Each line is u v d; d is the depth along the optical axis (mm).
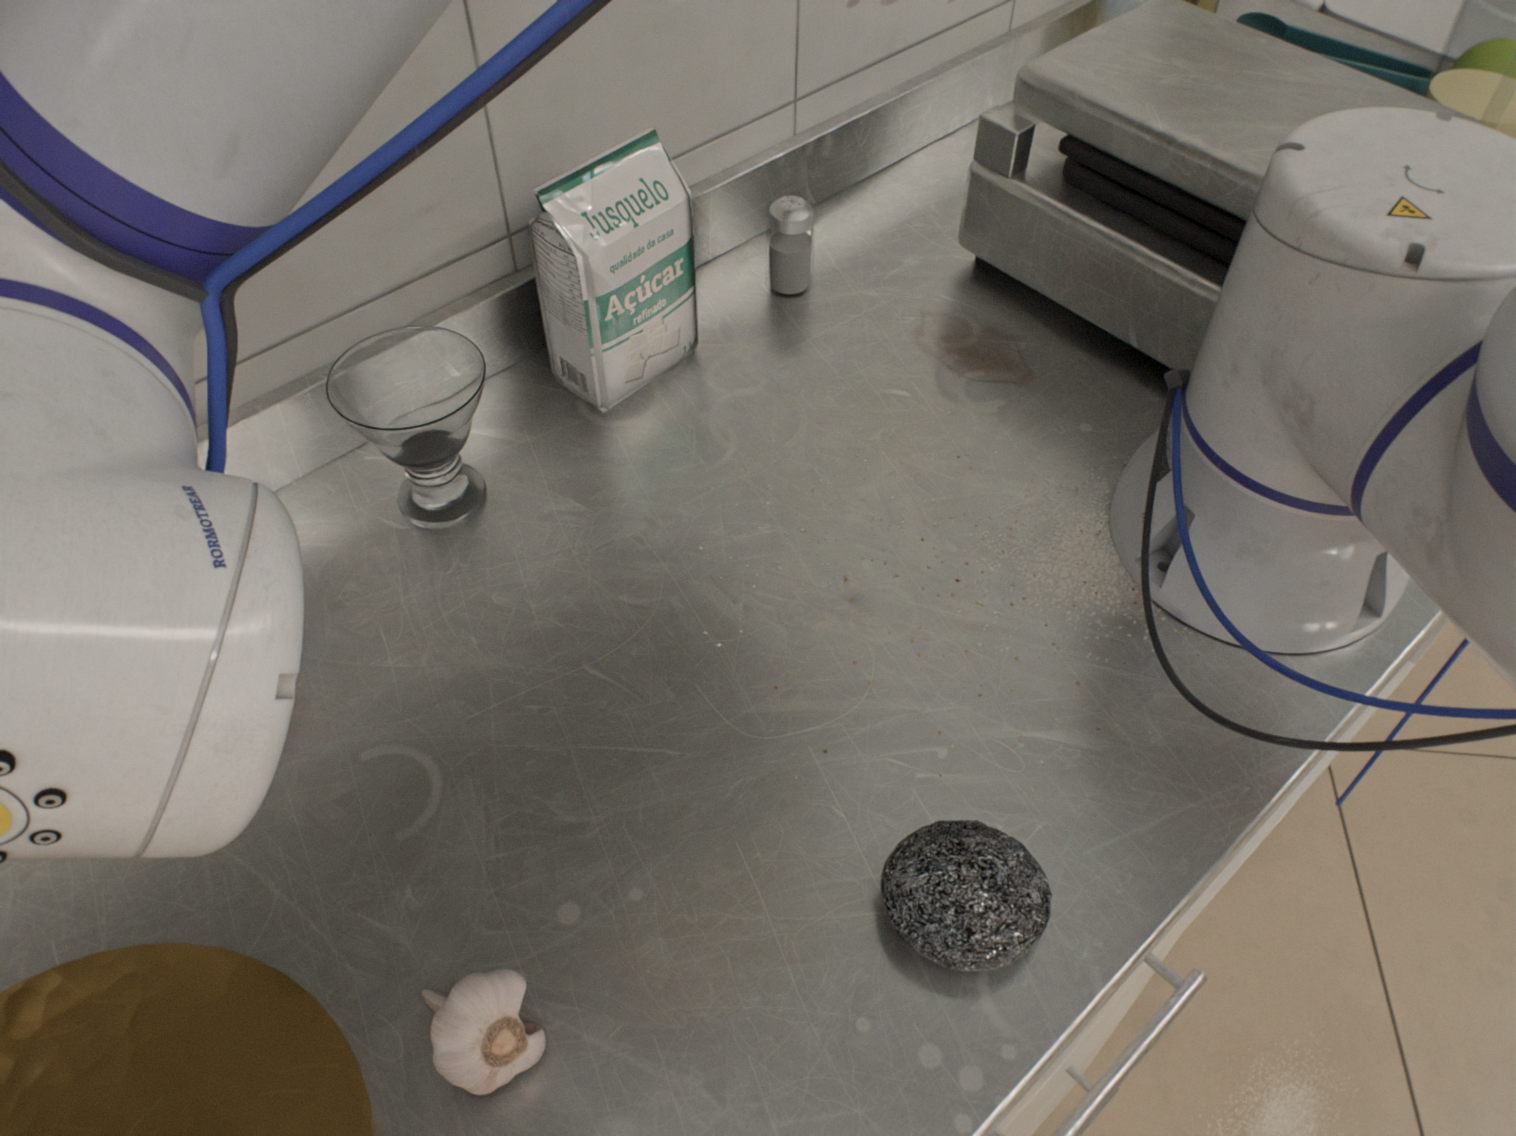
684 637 763
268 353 795
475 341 893
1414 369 565
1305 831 1667
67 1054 586
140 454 288
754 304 990
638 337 875
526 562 803
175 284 314
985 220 976
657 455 872
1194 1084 1443
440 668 745
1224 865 679
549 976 618
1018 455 875
